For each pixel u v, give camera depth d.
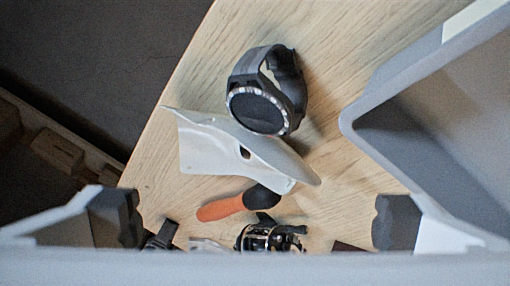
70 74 1.831
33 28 1.606
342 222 0.451
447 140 0.288
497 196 0.321
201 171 0.406
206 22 0.265
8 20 1.605
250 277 0.058
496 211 0.319
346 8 0.226
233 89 0.237
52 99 2.095
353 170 0.362
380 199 0.114
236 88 0.236
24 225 0.078
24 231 0.076
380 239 0.117
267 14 0.246
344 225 0.455
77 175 2.541
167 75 1.631
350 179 0.375
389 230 0.105
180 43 1.448
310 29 0.247
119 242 0.096
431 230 0.101
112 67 1.690
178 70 0.317
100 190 0.100
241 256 0.064
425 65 0.181
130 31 1.463
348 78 0.273
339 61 0.262
